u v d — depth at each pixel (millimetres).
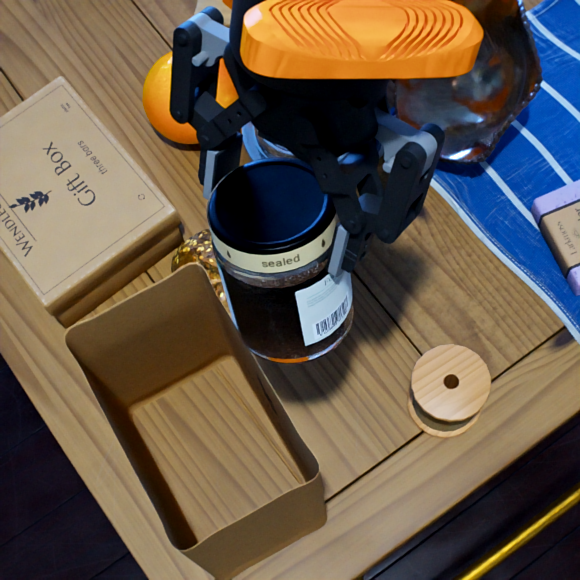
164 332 742
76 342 678
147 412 852
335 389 850
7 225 844
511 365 851
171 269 882
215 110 536
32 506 1672
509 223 891
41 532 1657
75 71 970
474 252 886
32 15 995
